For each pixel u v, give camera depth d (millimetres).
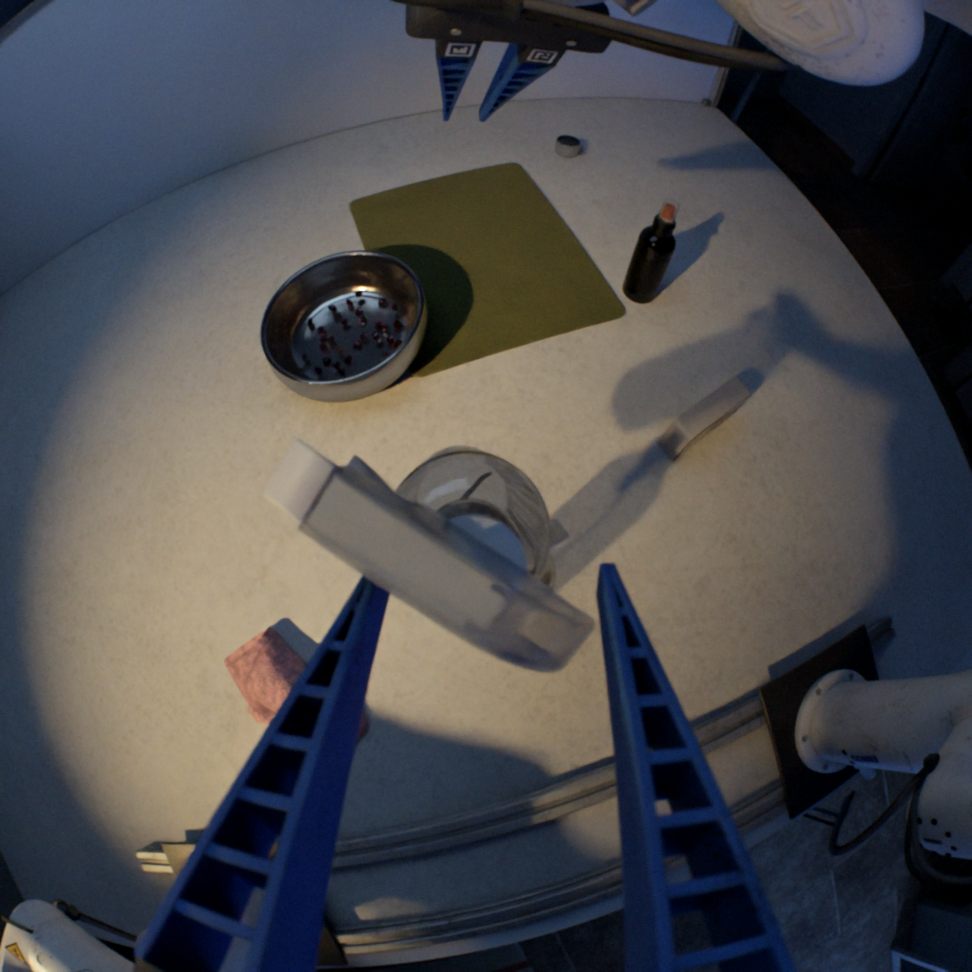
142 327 642
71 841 381
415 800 458
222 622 510
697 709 494
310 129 777
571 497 570
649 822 68
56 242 693
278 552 539
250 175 762
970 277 1744
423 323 567
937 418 635
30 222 601
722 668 509
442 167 758
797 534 561
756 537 559
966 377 1503
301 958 54
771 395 625
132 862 390
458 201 720
